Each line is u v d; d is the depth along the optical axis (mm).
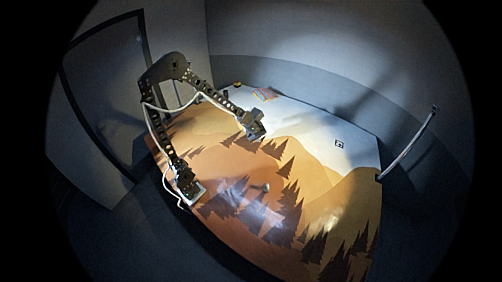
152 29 689
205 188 569
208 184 586
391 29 317
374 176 606
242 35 1115
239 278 748
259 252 381
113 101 718
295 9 668
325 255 350
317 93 1113
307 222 465
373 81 695
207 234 1047
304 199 544
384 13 265
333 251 356
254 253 377
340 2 427
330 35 687
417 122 530
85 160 490
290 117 1009
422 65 275
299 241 408
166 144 357
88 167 535
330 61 842
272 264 345
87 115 443
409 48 295
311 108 1141
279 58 1102
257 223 468
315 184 598
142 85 182
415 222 748
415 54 279
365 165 672
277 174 642
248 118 579
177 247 877
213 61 1619
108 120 729
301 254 368
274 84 1341
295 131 886
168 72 218
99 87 488
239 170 654
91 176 579
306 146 785
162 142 315
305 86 1144
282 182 610
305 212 499
